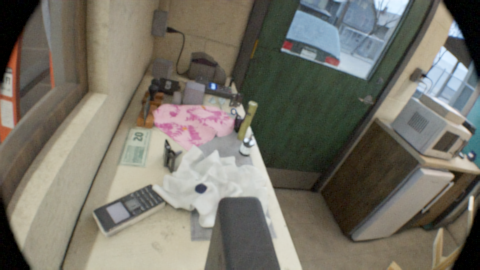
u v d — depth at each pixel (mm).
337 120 1555
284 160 1722
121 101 594
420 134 1261
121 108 607
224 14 1006
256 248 112
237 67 1167
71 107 372
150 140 577
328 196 1978
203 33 1044
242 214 127
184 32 1025
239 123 717
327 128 1587
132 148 533
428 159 1240
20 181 236
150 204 406
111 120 520
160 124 647
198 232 410
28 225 203
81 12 332
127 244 349
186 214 435
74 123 357
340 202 1828
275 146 1608
